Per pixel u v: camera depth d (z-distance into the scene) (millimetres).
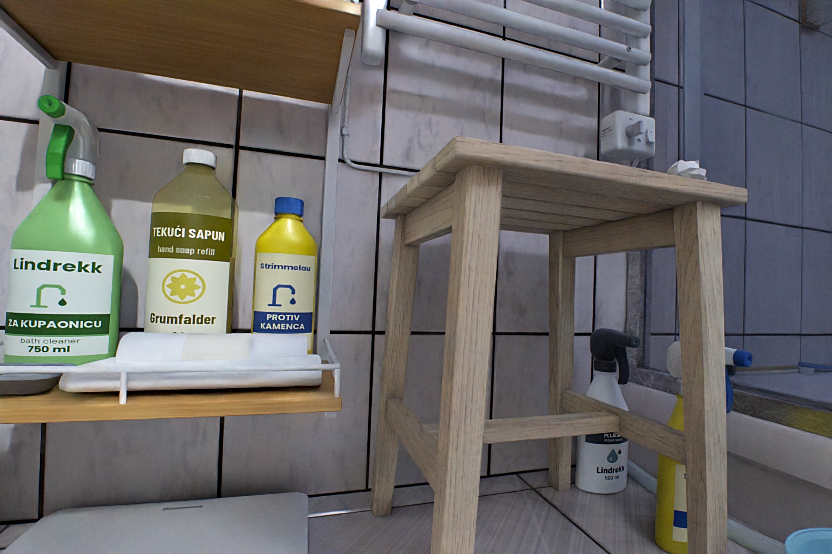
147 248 501
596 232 527
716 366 380
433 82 624
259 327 469
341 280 576
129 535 411
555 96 695
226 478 525
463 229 306
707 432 376
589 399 547
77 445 474
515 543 469
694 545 385
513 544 467
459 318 301
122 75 495
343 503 543
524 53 576
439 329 622
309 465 558
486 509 543
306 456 557
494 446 648
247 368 341
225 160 531
